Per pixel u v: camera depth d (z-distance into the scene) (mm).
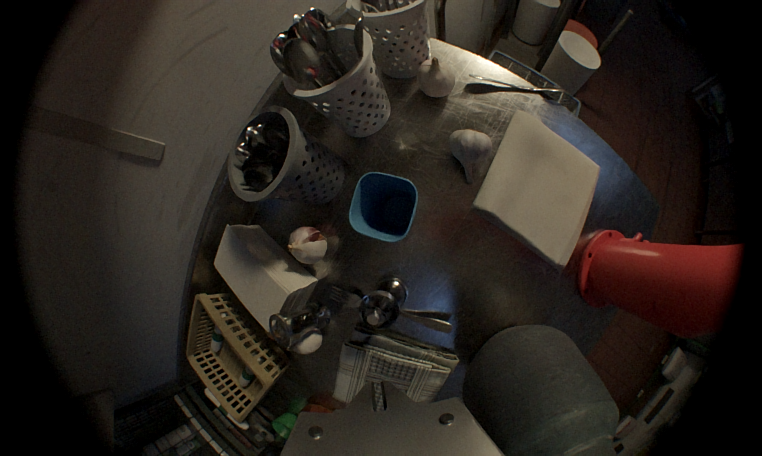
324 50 194
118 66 75
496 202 241
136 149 145
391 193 281
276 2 184
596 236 203
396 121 308
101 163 105
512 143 247
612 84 799
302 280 296
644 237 170
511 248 250
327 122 342
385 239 199
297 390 321
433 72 245
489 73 272
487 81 273
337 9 246
